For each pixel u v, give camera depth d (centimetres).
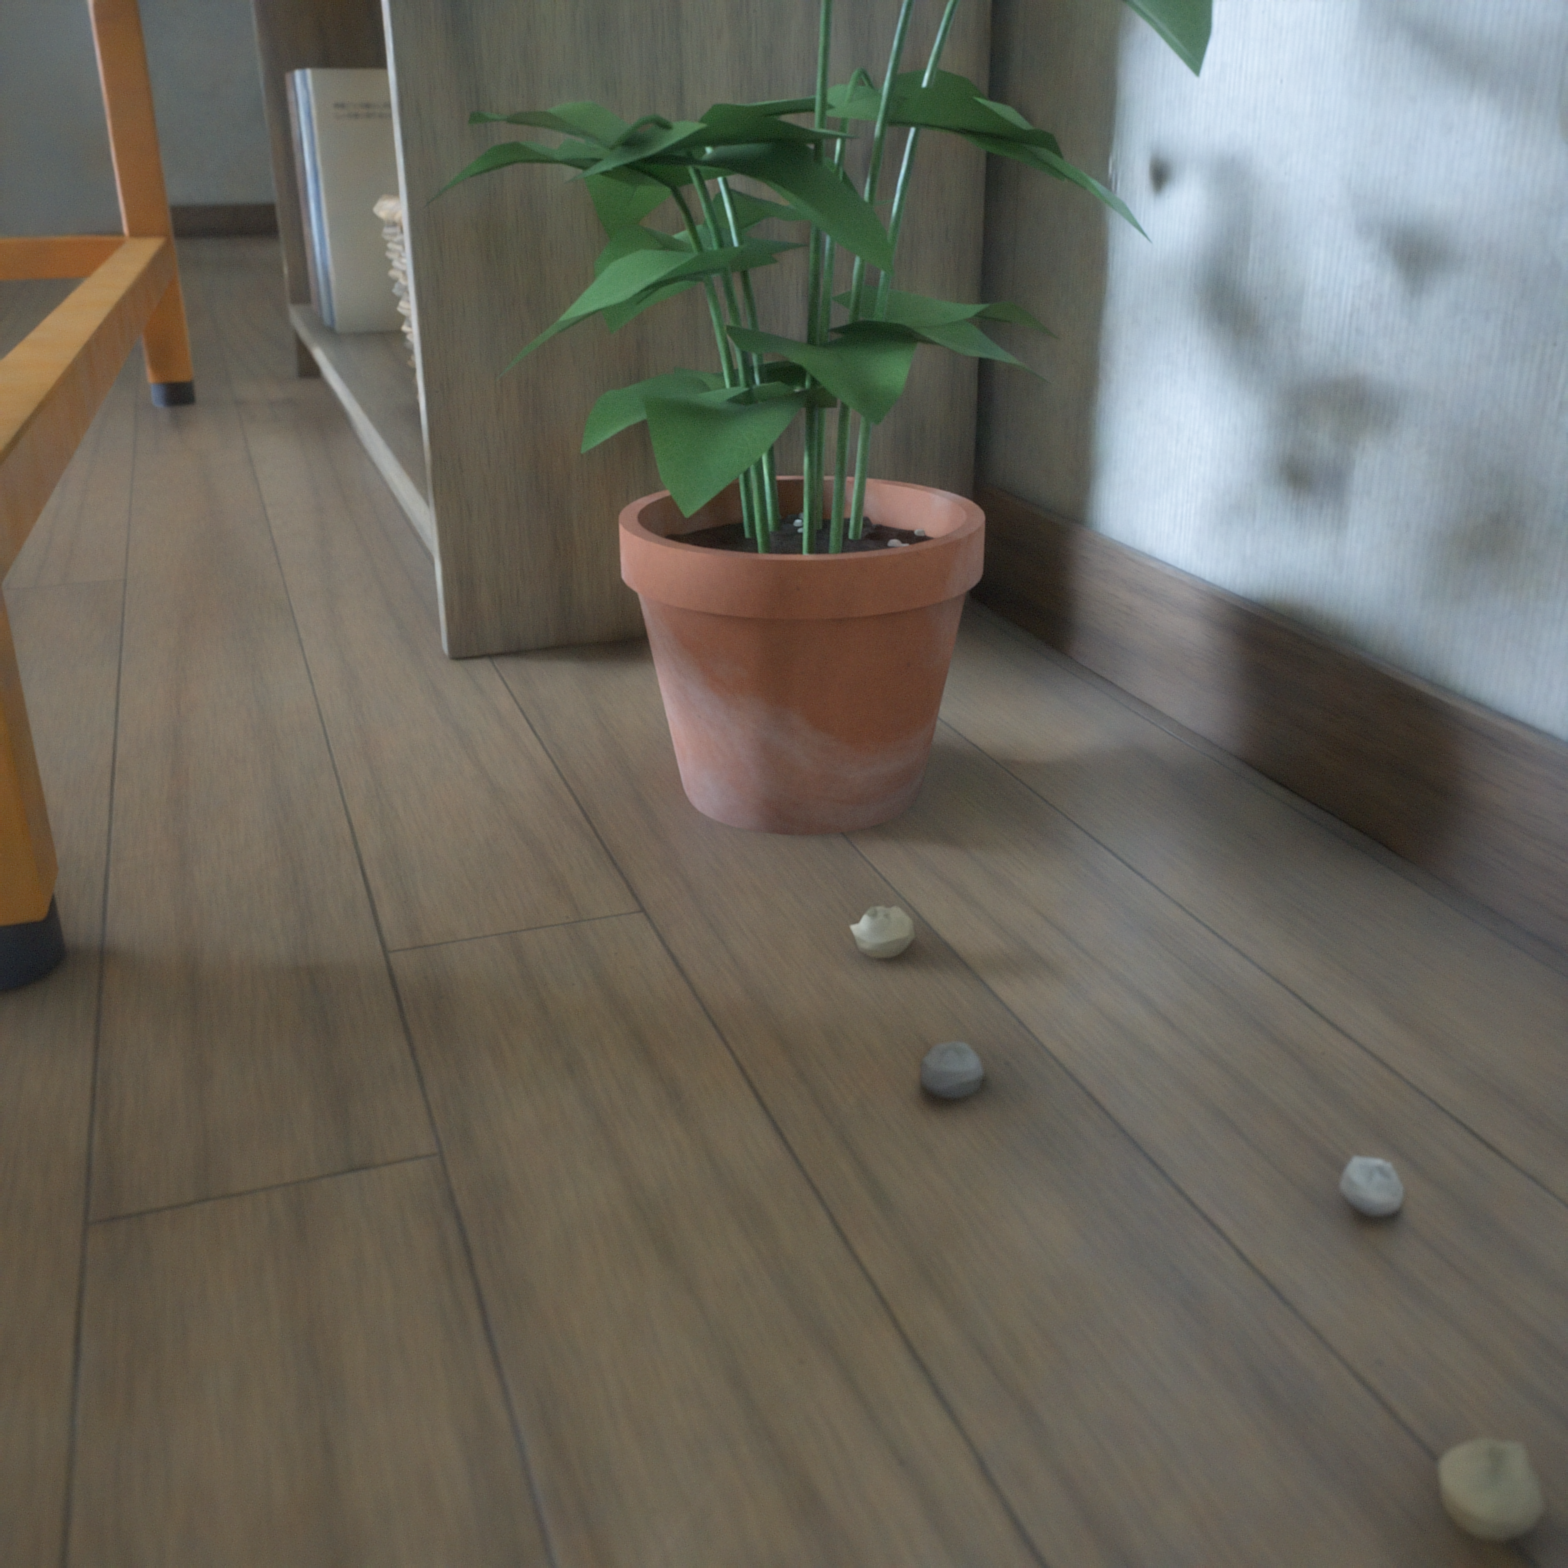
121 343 83.4
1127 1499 28.4
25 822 43.4
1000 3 70.7
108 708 66.2
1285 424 56.1
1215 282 58.8
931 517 57.2
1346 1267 34.1
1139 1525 27.9
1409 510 50.9
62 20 288.6
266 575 84.9
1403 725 51.5
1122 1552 27.4
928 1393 30.8
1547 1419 30.1
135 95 123.9
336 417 128.2
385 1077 40.9
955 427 75.9
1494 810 48.2
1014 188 71.8
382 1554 27.4
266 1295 33.4
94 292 89.6
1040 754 61.1
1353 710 53.7
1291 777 57.4
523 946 47.3
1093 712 65.3
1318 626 56.0
